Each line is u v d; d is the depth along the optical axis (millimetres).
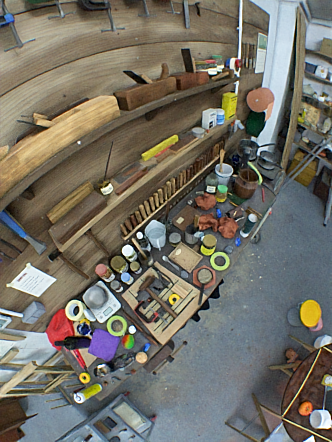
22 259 574
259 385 1091
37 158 344
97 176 667
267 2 546
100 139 578
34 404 1034
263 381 1106
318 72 1140
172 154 772
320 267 1638
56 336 806
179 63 580
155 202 1047
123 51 405
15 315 619
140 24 356
